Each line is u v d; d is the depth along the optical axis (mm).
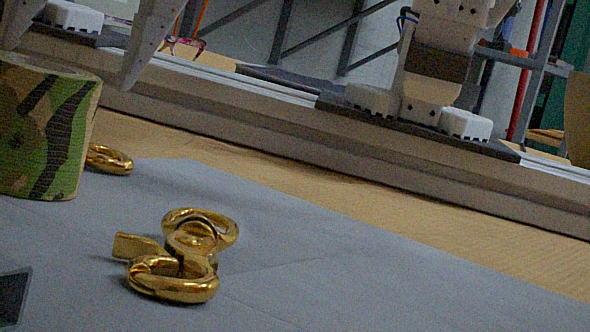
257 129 705
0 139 385
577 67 5660
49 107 386
